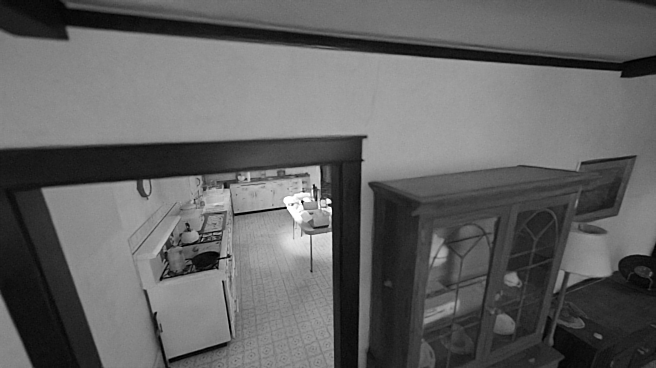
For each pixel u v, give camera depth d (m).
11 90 0.742
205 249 2.646
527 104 1.497
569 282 2.237
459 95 1.308
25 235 0.833
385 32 1.022
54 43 0.748
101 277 1.534
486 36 1.112
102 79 0.804
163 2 0.741
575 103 1.646
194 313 2.279
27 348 0.904
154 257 2.043
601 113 1.770
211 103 0.925
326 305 3.028
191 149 0.921
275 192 6.507
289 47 0.969
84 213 1.445
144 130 0.875
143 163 0.880
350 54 1.057
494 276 1.218
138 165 0.877
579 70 1.578
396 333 1.214
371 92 1.133
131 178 0.876
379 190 1.148
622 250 2.438
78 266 1.344
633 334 1.775
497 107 1.420
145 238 2.232
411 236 1.016
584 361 1.688
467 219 1.049
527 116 1.523
